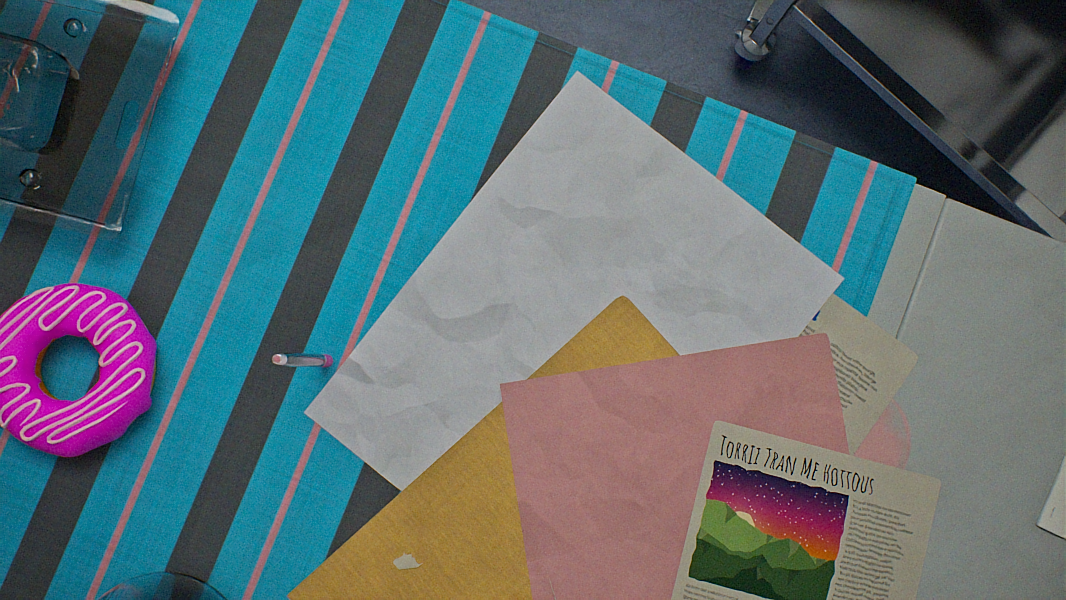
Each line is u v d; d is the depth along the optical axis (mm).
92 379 599
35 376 577
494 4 1554
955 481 597
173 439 595
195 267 606
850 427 598
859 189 613
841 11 1413
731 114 617
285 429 596
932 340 605
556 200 610
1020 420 601
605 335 598
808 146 615
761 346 601
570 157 613
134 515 591
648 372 596
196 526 591
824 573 586
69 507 591
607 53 1547
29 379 572
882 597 589
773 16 1306
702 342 601
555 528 587
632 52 1547
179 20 621
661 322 603
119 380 562
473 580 584
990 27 1412
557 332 602
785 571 585
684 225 608
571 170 612
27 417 563
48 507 591
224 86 617
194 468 594
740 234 608
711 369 597
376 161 613
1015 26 1412
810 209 611
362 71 618
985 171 1293
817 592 585
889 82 1304
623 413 594
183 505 592
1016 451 599
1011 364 604
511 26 622
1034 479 598
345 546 586
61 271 605
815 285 605
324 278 605
